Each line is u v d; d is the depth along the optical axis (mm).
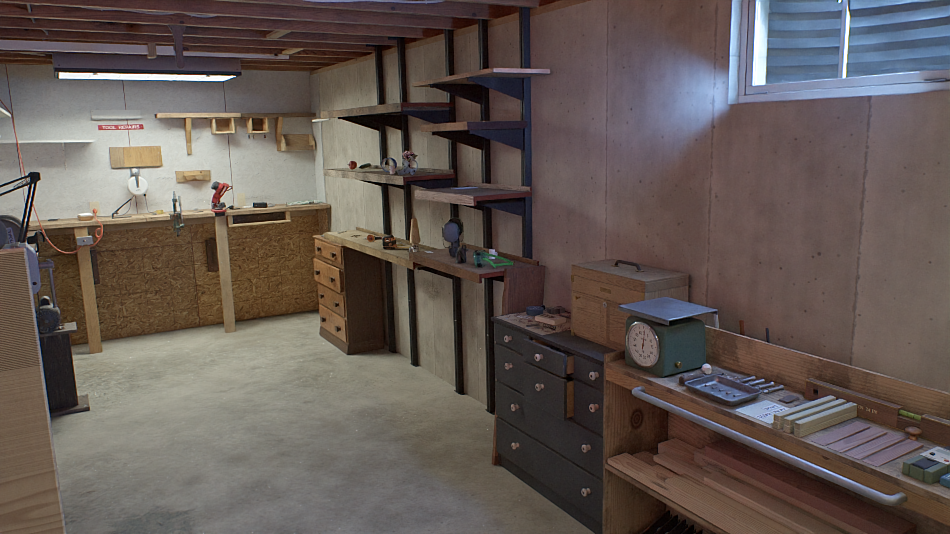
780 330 2538
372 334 5674
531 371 3195
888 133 2132
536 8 3571
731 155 2636
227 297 6262
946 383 2069
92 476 3654
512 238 3995
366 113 4596
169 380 5095
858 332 2285
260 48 5227
